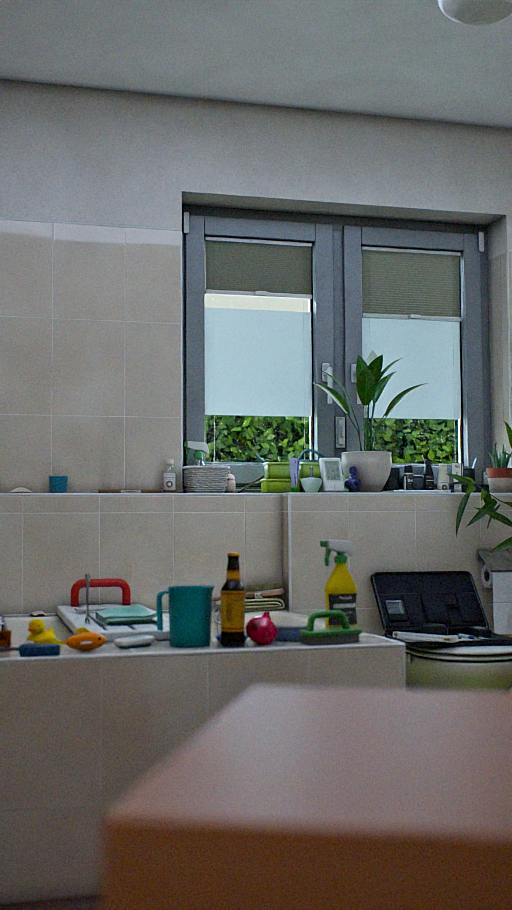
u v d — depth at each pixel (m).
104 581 3.525
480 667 3.306
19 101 3.747
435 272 4.304
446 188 4.149
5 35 3.403
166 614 3.565
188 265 4.013
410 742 0.772
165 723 2.527
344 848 0.561
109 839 0.583
